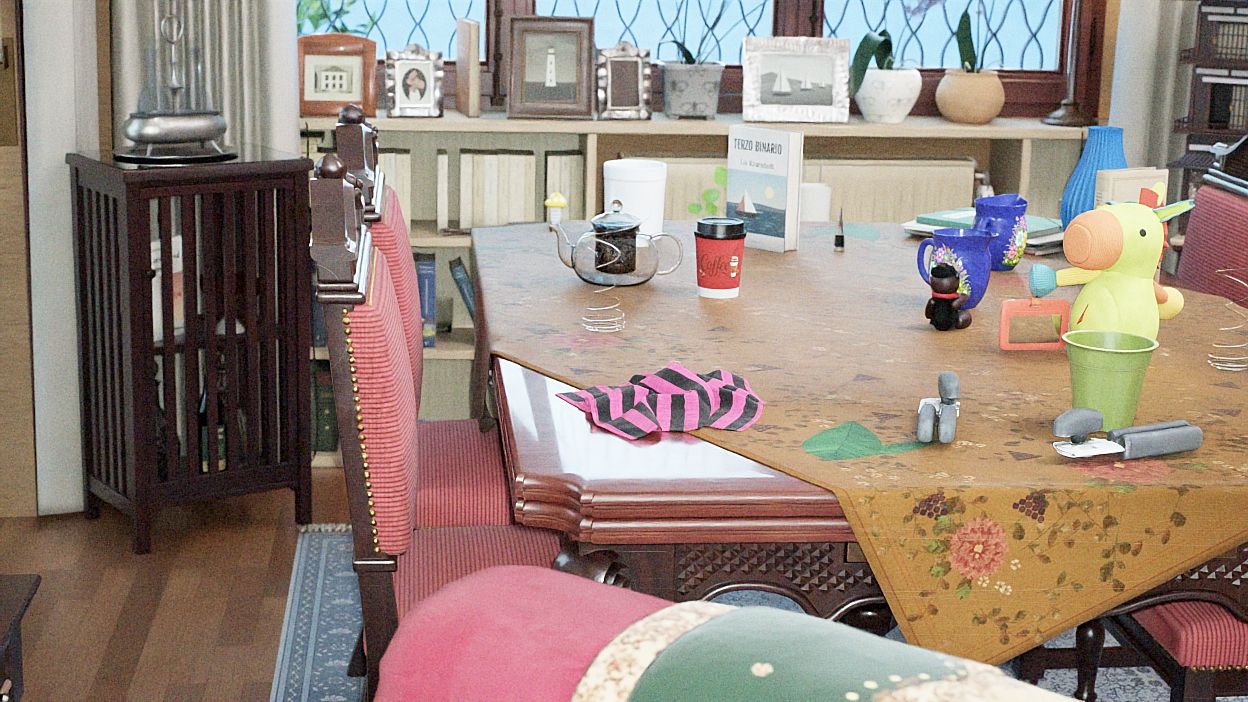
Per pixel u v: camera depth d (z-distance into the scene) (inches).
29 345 175.25
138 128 167.58
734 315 122.82
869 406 101.71
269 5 180.27
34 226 171.46
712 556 90.64
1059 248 148.15
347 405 98.32
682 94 193.57
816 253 144.84
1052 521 88.38
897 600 88.46
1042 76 204.50
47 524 176.69
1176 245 179.73
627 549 89.83
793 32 200.81
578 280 132.56
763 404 100.65
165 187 164.27
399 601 105.41
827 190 195.98
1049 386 106.88
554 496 88.18
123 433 170.41
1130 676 147.75
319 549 171.32
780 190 143.92
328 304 97.08
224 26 180.57
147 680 142.87
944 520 87.83
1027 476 90.06
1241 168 142.74
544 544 111.57
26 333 174.98
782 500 86.99
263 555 170.03
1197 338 119.67
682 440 94.75
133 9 179.78
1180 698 106.51
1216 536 89.36
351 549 171.54
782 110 193.89
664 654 54.30
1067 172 208.49
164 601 158.59
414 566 110.50
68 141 171.29
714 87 193.92
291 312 173.46
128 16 179.32
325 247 95.87
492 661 56.83
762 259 141.91
